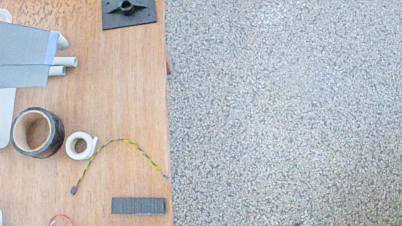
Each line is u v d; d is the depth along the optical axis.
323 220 1.306
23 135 0.680
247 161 1.378
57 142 0.662
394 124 1.392
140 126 0.689
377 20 1.518
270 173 1.362
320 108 1.422
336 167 1.357
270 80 1.461
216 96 1.452
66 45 0.734
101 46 0.738
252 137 1.402
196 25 1.540
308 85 1.449
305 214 1.316
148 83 0.712
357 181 1.339
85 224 0.643
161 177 0.662
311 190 1.338
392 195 1.318
